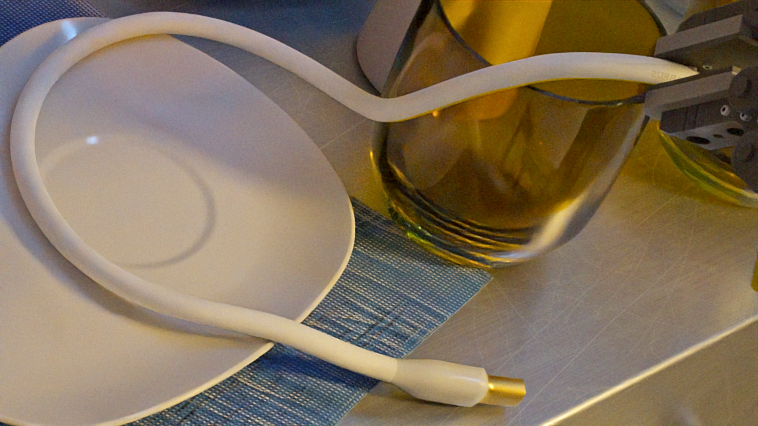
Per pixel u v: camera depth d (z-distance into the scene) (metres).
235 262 0.519
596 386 0.539
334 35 0.623
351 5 0.638
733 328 0.576
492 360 0.534
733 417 0.682
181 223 0.526
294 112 0.588
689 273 0.588
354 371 0.496
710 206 0.616
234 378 0.498
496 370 0.532
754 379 0.658
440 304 0.542
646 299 0.573
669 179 0.620
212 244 0.522
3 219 0.505
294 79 0.599
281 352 0.510
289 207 0.540
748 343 0.597
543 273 0.568
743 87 0.428
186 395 0.468
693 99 0.450
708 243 0.602
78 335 0.483
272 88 0.593
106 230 0.515
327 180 0.545
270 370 0.504
